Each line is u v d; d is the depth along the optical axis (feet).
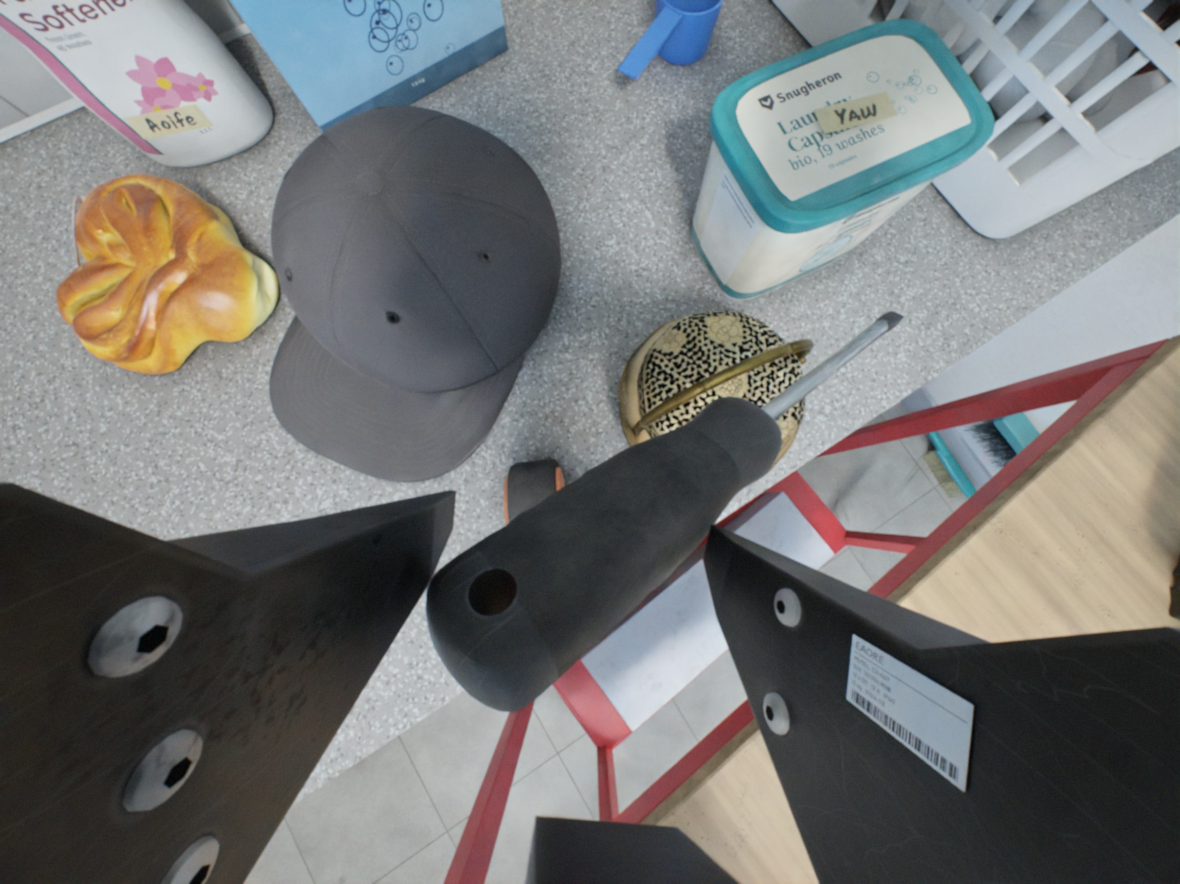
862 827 0.176
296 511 1.064
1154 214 1.282
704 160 1.267
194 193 1.118
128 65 0.958
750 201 0.838
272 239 0.876
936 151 0.844
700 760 1.034
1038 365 3.058
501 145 0.945
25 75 1.136
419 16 1.099
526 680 0.248
